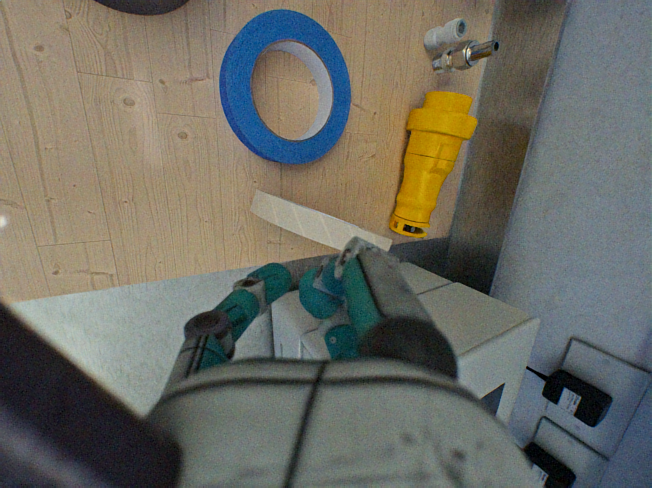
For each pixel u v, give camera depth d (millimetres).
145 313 269
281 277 132
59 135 203
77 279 233
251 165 274
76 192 217
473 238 431
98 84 205
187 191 253
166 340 286
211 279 290
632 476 332
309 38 240
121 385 278
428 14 319
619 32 300
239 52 219
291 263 331
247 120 236
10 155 194
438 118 294
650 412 313
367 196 353
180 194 251
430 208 340
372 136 331
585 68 326
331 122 272
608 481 351
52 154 204
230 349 99
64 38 190
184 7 215
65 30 189
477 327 264
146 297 265
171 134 235
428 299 312
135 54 210
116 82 209
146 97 220
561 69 344
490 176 398
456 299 312
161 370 293
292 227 196
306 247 332
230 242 286
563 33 339
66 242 223
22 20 179
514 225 410
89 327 250
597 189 329
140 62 212
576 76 333
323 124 271
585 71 326
